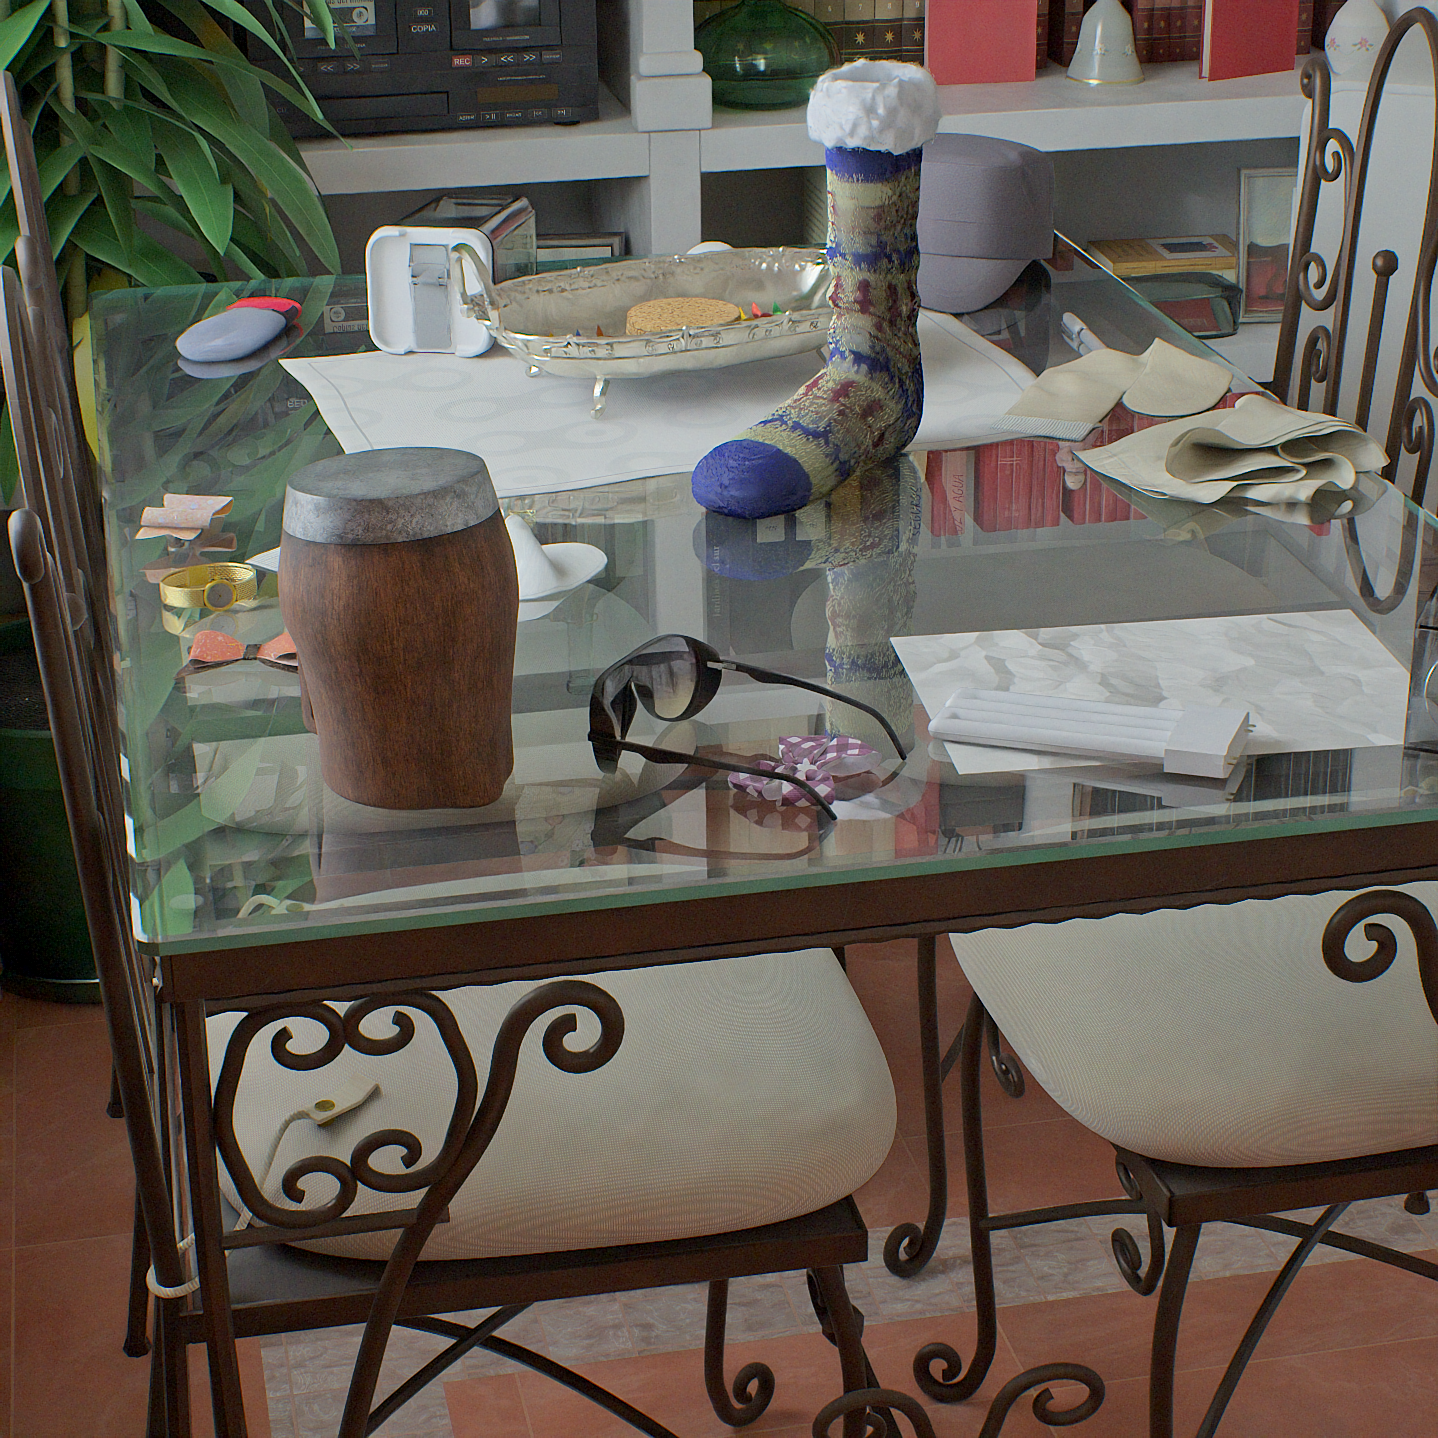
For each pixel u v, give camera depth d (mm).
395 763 1618
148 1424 2230
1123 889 1614
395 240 2426
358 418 2294
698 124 3117
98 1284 2544
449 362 2433
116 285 2779
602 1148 1769
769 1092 1813
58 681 1597
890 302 2123
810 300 2449
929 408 2300
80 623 1774
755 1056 1842
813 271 2459
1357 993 1901
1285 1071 1843
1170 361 2370
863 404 2124
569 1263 1779
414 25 3058
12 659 3115
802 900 1576
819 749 1674
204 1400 2390
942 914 1597
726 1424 2352
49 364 1899
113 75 2711
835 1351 2440
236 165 2736
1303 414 2176
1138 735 1680
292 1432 2350
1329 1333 2455
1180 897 1622
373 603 1576
